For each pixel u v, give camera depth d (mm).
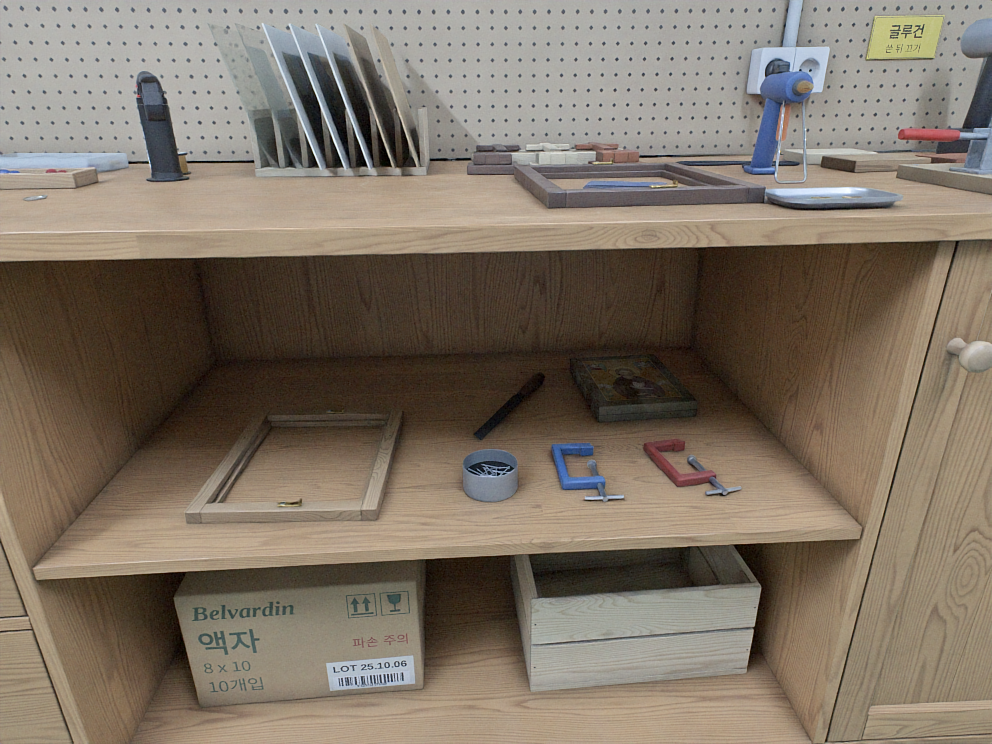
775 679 1079
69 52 1144
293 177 1003
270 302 1326
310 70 942
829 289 885
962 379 750
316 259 1299
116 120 1190
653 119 1248
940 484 816
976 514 838
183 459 994
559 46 1189
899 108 1271
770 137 952
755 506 869
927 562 864
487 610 1225
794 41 1191
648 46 1199
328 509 840
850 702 944
